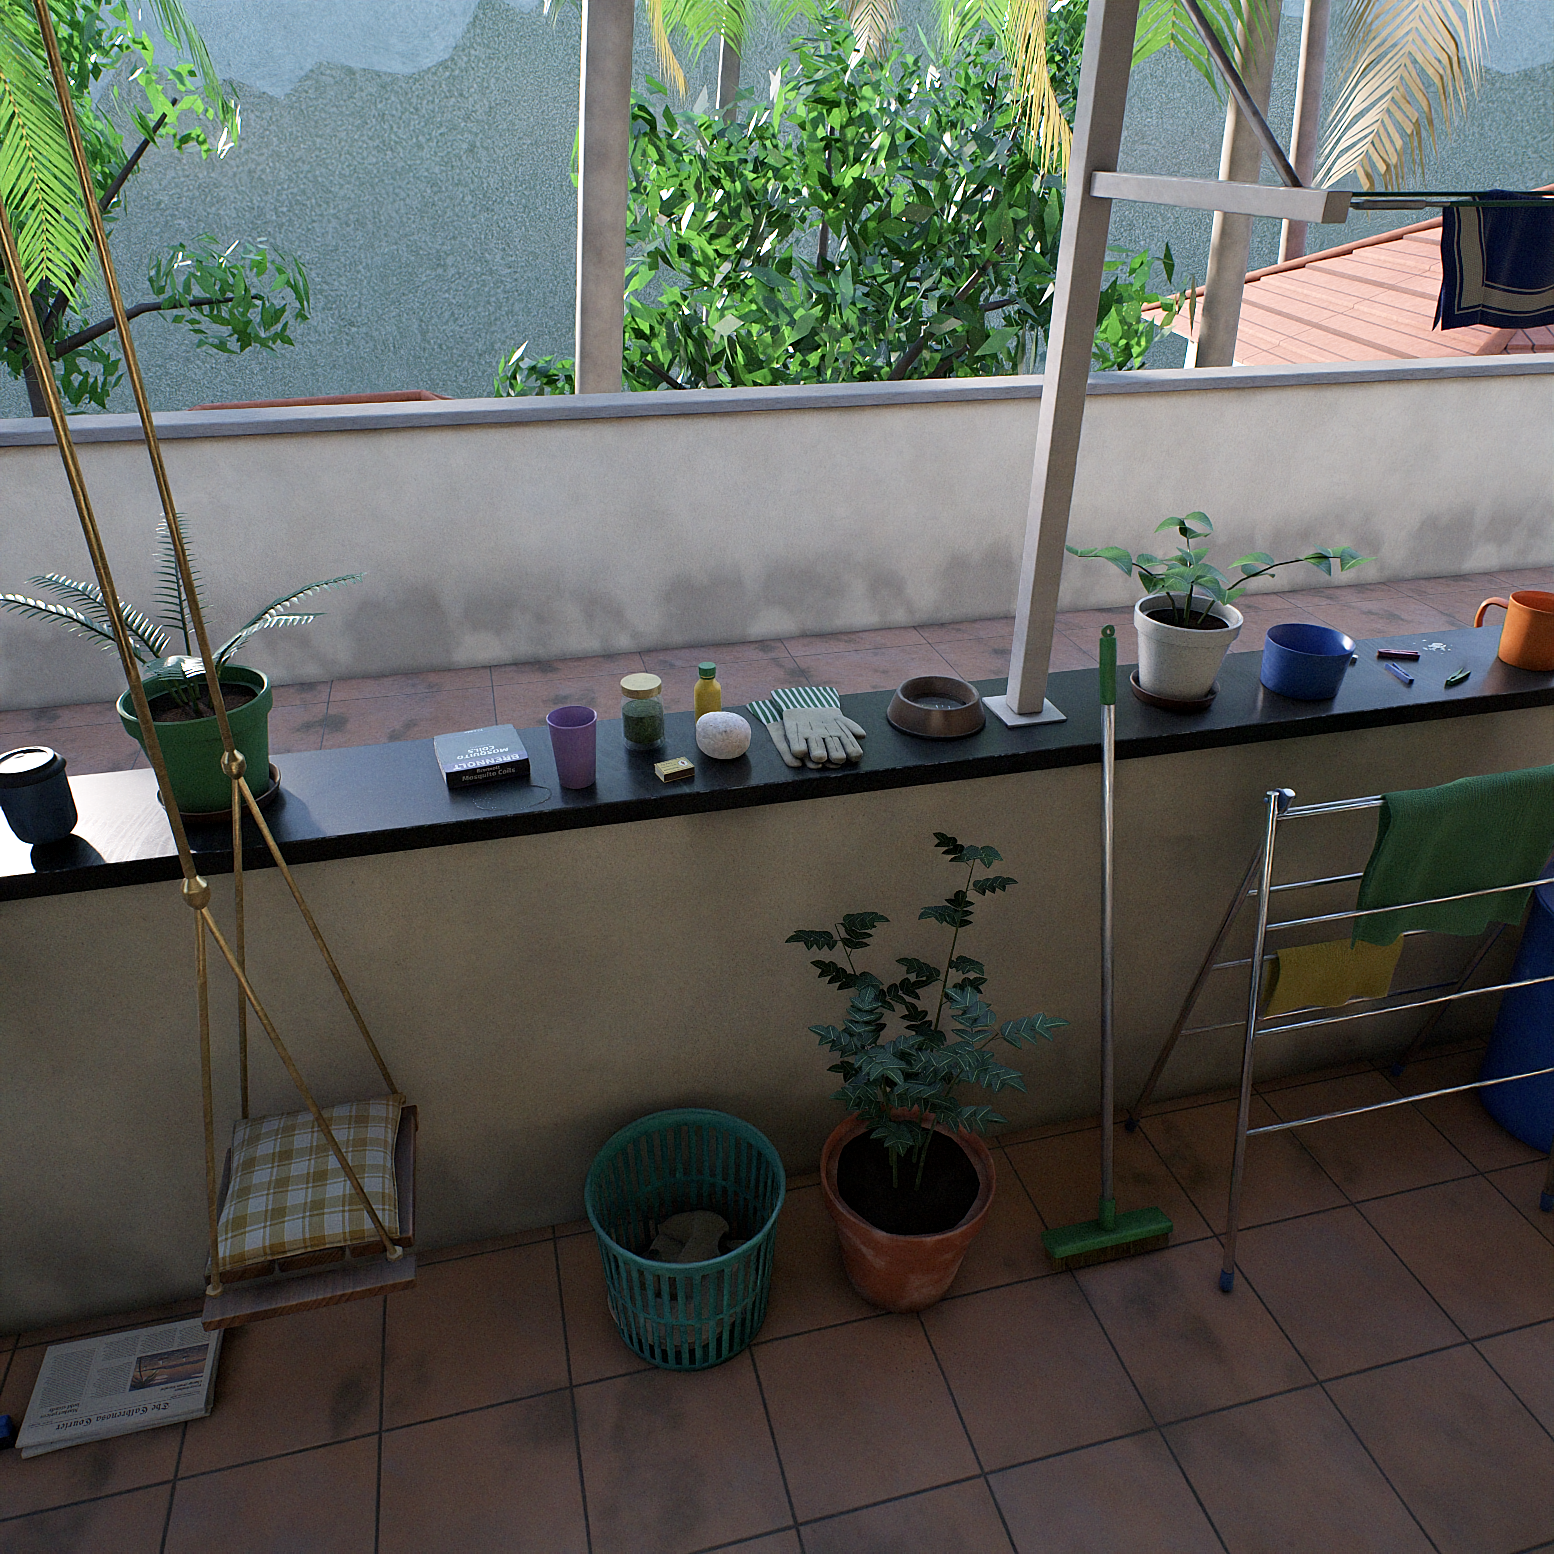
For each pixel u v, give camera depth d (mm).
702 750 1848
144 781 1775
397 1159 1710
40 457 3879
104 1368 1890
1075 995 2239
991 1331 1994
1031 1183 2272
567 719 1773
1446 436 5275
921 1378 1918
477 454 4233
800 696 2005
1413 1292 2068
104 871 1582
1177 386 4781
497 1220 2134
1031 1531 1711
